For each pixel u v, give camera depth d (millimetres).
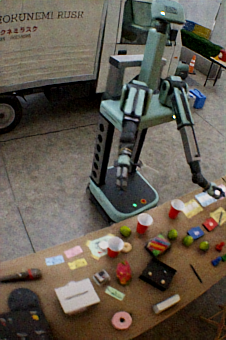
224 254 1293
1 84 2413
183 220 1469
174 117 1653
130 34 3813
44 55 2459
